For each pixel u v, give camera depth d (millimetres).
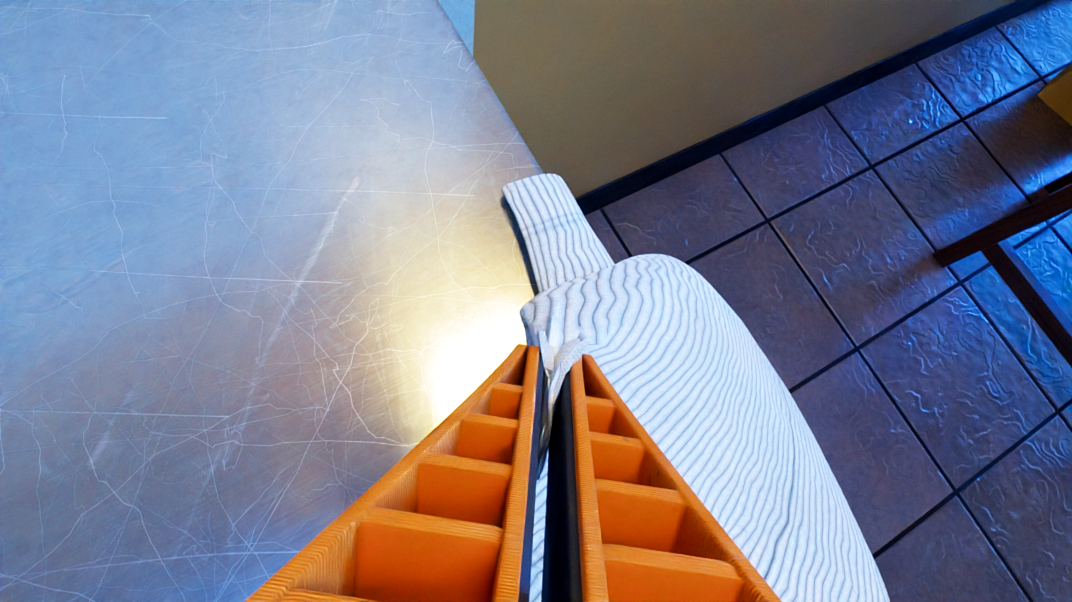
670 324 129
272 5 232
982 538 1015
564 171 889
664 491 63
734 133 1139
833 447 1035
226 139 211
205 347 186
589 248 210
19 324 181
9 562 160
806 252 1160
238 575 167
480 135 225
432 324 198
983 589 986
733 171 1203
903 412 1075
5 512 164
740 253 1140
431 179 216
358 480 179
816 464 198
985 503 1037
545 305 115
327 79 224
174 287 191
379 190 212
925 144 1292
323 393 186
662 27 660
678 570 51
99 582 162
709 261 1125
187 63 219
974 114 1343
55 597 159
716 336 154
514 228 214
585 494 60
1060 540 1032
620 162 977
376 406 187
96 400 177
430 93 228
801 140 1250
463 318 200
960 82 1368
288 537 171
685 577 51
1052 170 1316
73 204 196
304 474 178
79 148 202
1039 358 1149
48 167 199
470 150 222
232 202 203
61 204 195
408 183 214
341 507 176
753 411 167
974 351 1135
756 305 1107
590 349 107
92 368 180
